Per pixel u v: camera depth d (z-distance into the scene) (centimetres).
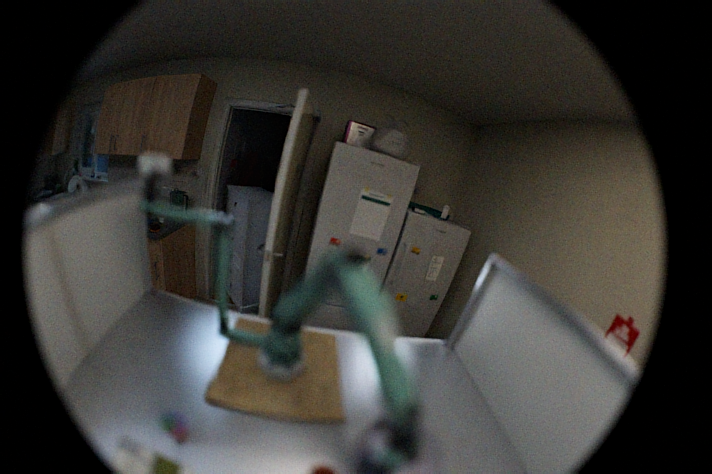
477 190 182.6
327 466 41.0
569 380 42.0
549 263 101.0
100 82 108.2
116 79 115.8
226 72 145.9
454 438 57.6
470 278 174.5
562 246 92.8
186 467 29.7
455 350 109.0
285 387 67.7
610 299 55.4
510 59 67.3
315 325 169.6
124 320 63.4
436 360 100.2
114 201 54.1
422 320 179.2
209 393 54.6
